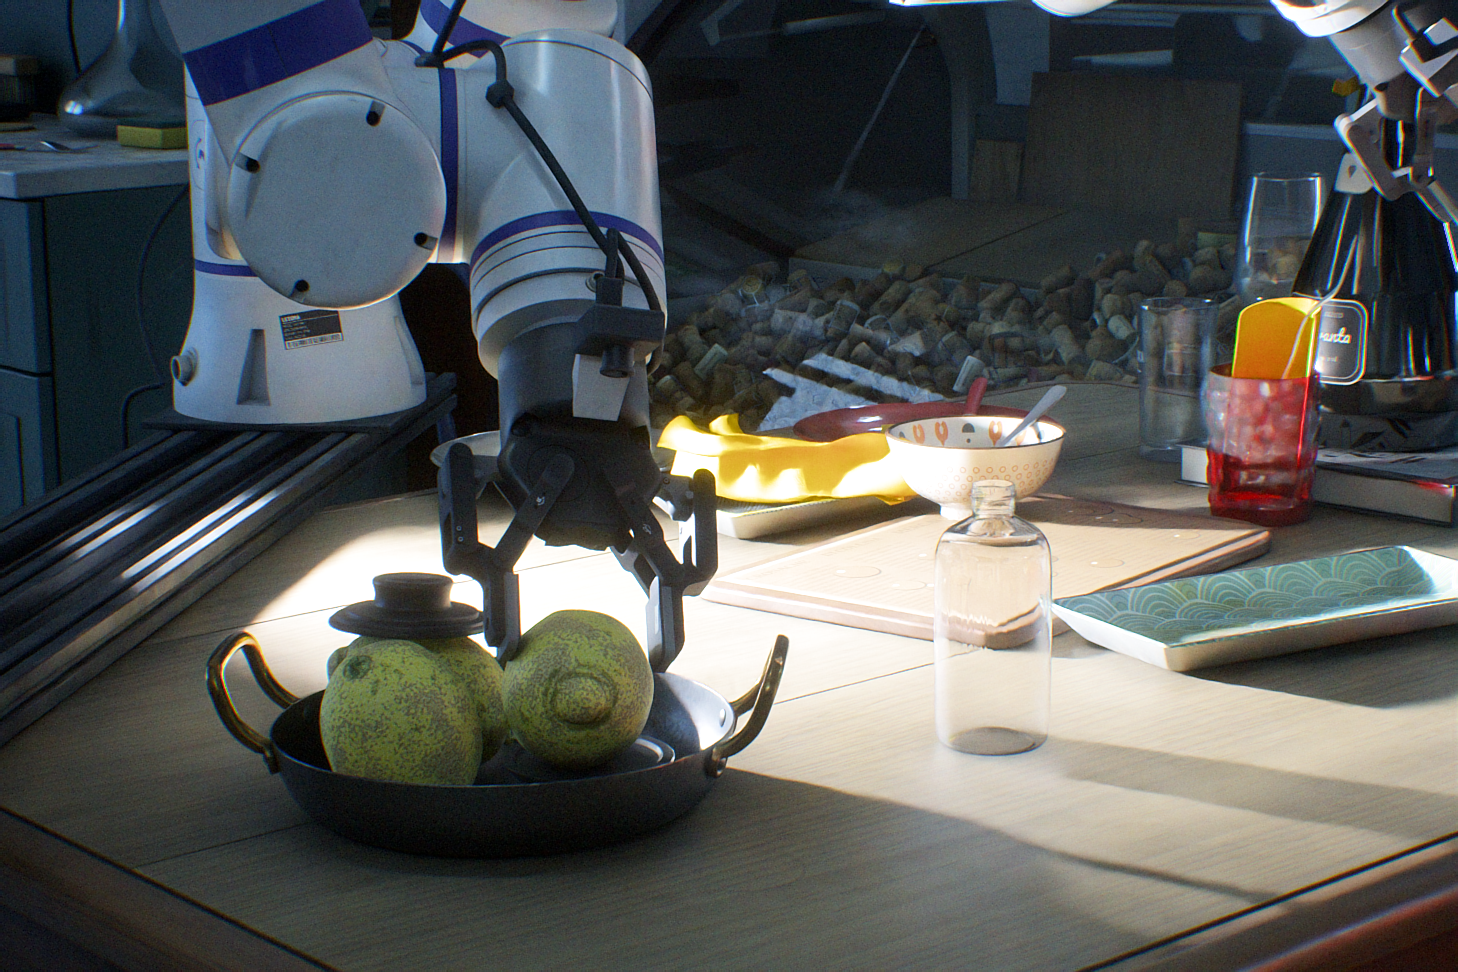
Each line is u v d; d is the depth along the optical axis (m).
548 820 1.327
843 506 2.018
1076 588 1.797
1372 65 1.804
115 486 2.075
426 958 1.223
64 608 1.798
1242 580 1.780
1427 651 1.686
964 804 1.418
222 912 1.281
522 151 1.477
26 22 4.056
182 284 3.320
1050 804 1.416
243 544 1.939
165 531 1.982
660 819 1.367
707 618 1.781
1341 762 1.477
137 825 1.401
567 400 1.421
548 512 1.414
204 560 1.849
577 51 1.506
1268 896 1.285
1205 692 1.607
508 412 1.437
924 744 1.517
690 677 1.650
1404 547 1.842
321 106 1.312
